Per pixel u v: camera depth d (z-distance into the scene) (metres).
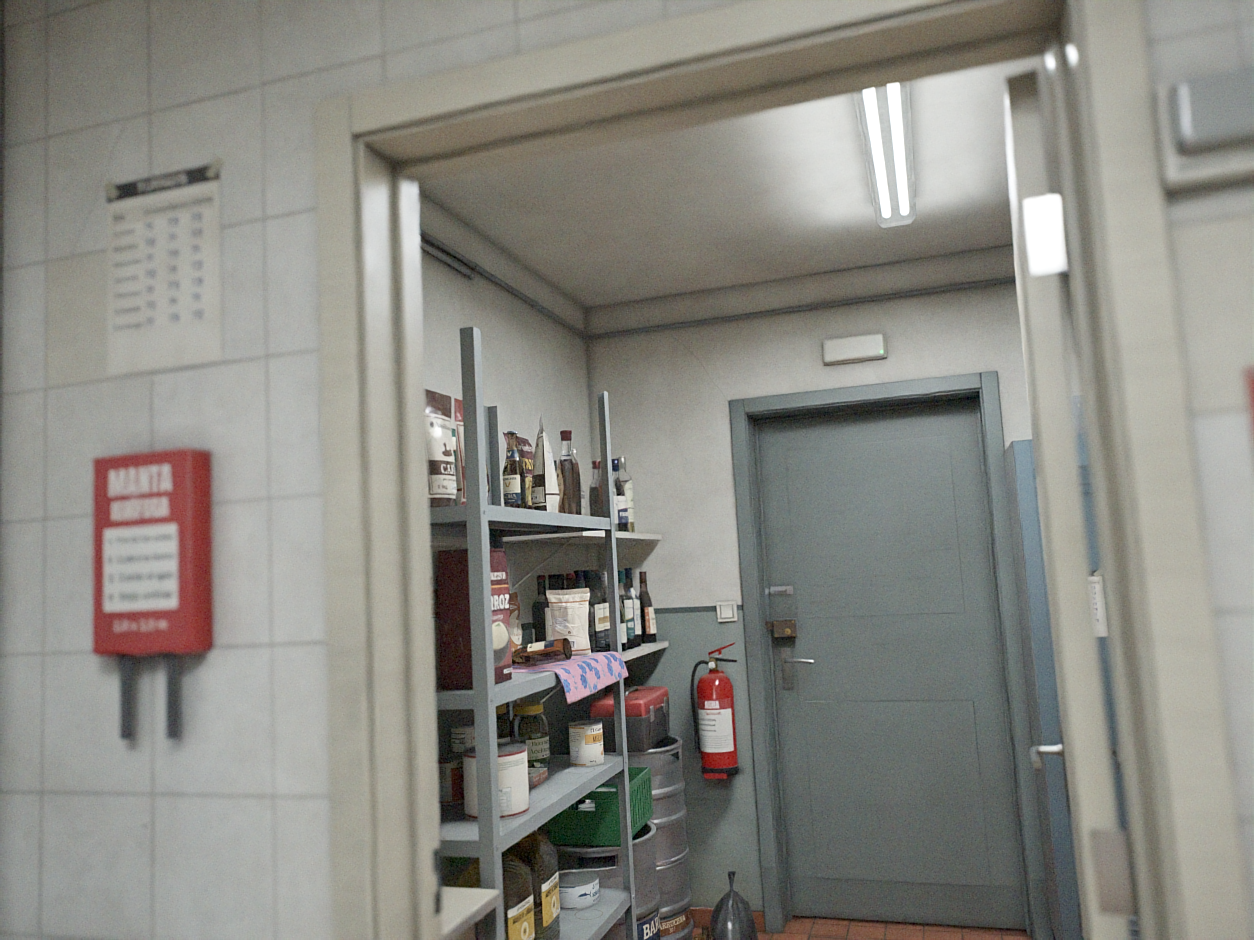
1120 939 1.119
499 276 3.356
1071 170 1.116
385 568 1.298
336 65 1.357
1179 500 0.970
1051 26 1.136
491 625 2.091
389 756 1.269
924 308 3.745
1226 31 1.005
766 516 4.035
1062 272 3.578
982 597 3.744
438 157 1.385
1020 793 3.499
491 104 1.263
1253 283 0.978
